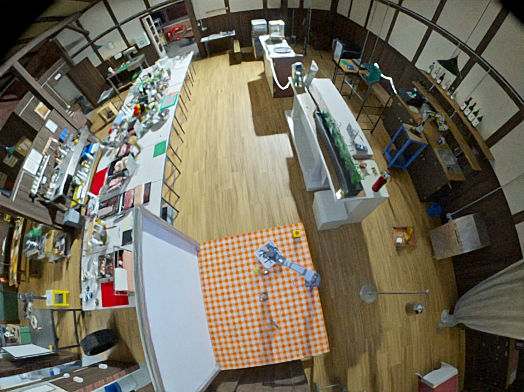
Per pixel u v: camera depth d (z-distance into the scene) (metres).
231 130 3.136
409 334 2.417
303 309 1.755
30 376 1.053
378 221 2.754
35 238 1.886
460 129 1.701
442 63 0.881
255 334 1.717
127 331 2.475
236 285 1.805
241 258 1.853
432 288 2.537
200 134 3.145
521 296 1.075
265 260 1.836
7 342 1.170
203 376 1.328
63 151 2.148
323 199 2.375
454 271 2.566
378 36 2.114
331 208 2.351
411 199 2.830
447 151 2.036
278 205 2.815
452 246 2.105
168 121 2.361
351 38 2.937
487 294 1.663
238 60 3.586
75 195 2.704
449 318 2.354
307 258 1.844
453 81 1.345
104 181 2.186
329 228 2.688
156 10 1.759
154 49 3.085
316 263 2.648
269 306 1.765
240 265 1.840
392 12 1.328
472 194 1.907
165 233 1.286
